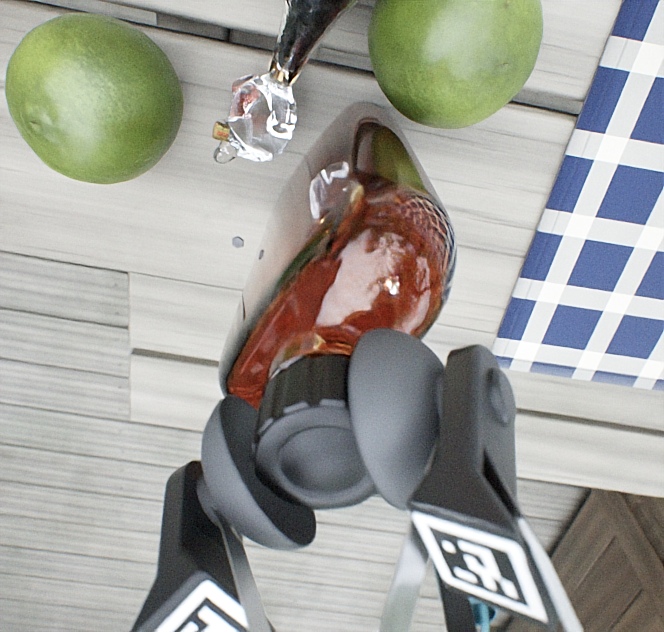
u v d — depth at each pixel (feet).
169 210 0.994
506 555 0.250
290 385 0.360
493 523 0.243
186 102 0.898
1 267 3.741
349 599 5.685
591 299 1.065
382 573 5.453
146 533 5.176
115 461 4.687
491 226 1.004
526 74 0.693
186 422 2.522
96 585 5.597
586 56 0.857
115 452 4.632
